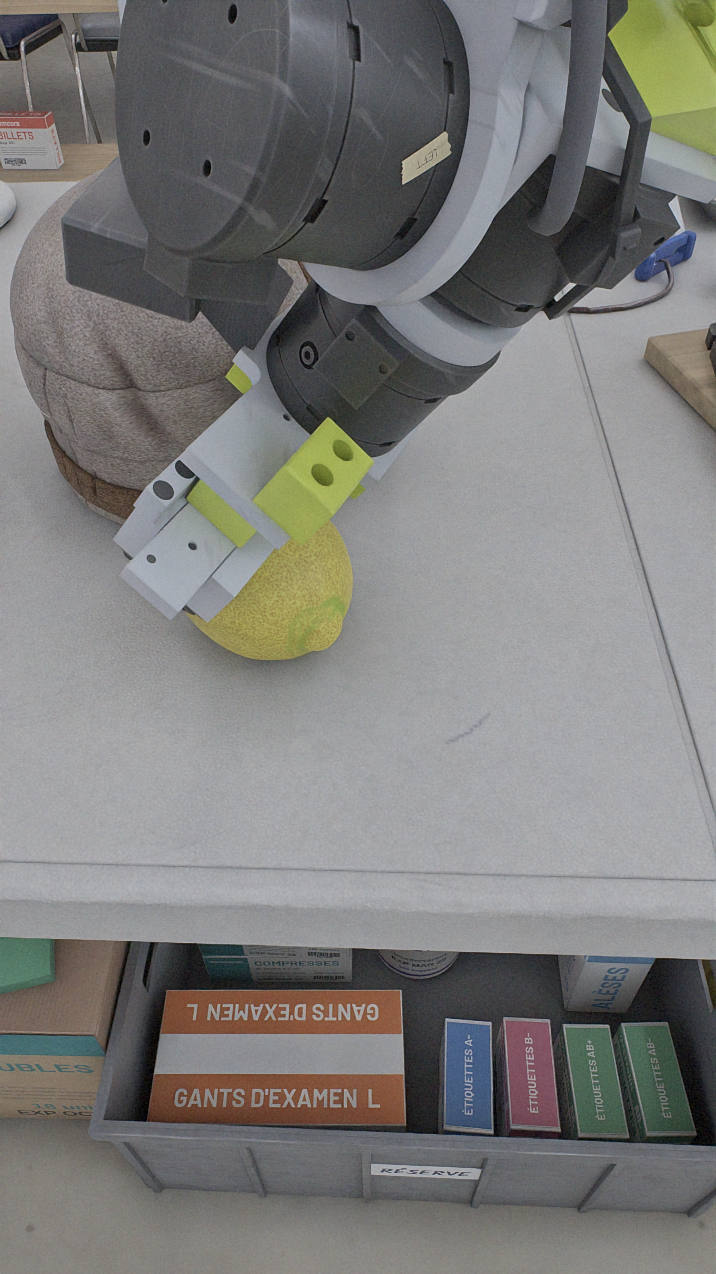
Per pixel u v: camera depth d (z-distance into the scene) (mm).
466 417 531
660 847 324
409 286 195
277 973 1015
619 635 400
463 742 360
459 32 174
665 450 501
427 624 408
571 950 332
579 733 361
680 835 327
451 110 173
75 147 2368
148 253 188
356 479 257
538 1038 879
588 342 592
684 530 451
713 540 444
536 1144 708
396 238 188
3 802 346
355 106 159
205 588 271
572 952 334
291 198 161
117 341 382
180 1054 836
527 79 173
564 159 178
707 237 707
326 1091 809
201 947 976
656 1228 857
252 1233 864
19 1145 925
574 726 364
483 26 170
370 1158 749
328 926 327
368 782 348
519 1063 863
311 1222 869
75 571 442
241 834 333
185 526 266
